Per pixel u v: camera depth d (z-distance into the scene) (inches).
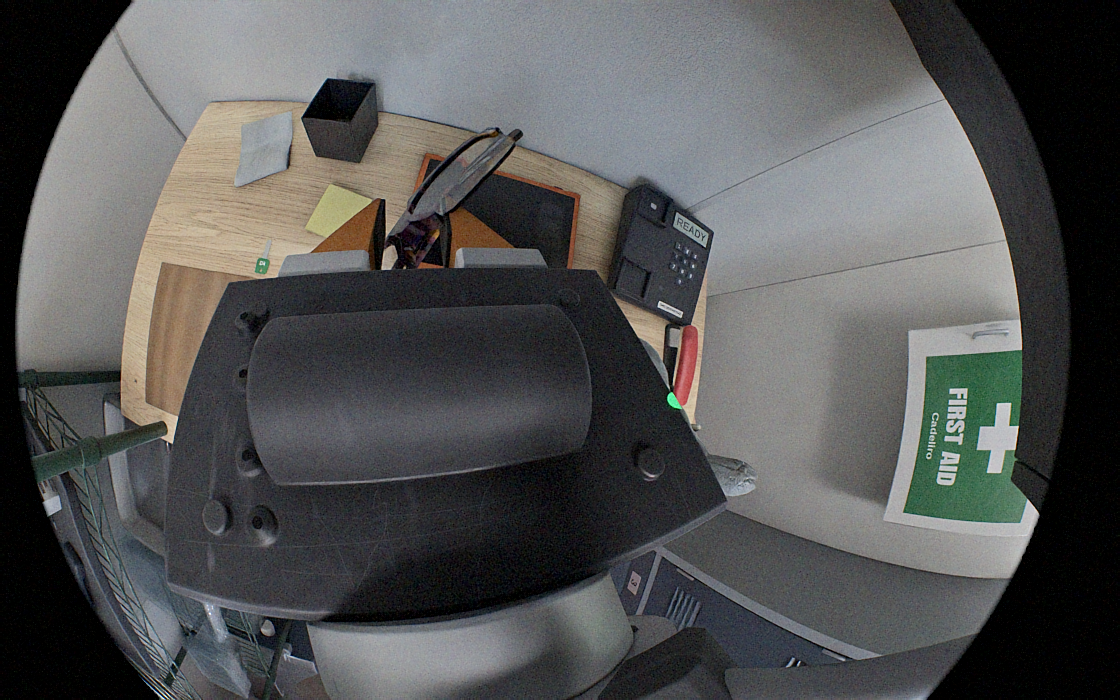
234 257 12.74
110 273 8.47
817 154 12.63
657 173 20.02
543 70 12.99
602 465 2.23
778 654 9.51
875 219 14.94
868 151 10.10
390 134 16.46
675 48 9.98
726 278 35.43
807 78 8.36
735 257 29.47
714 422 38.22
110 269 8.38
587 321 3.28
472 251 3.94
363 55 11.46
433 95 15.23
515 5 9.07
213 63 7.55
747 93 11.03
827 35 5.53
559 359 2.11
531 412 1.98
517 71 13.22
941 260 12.73
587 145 18.69
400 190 16.67
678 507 2.09
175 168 10.08
